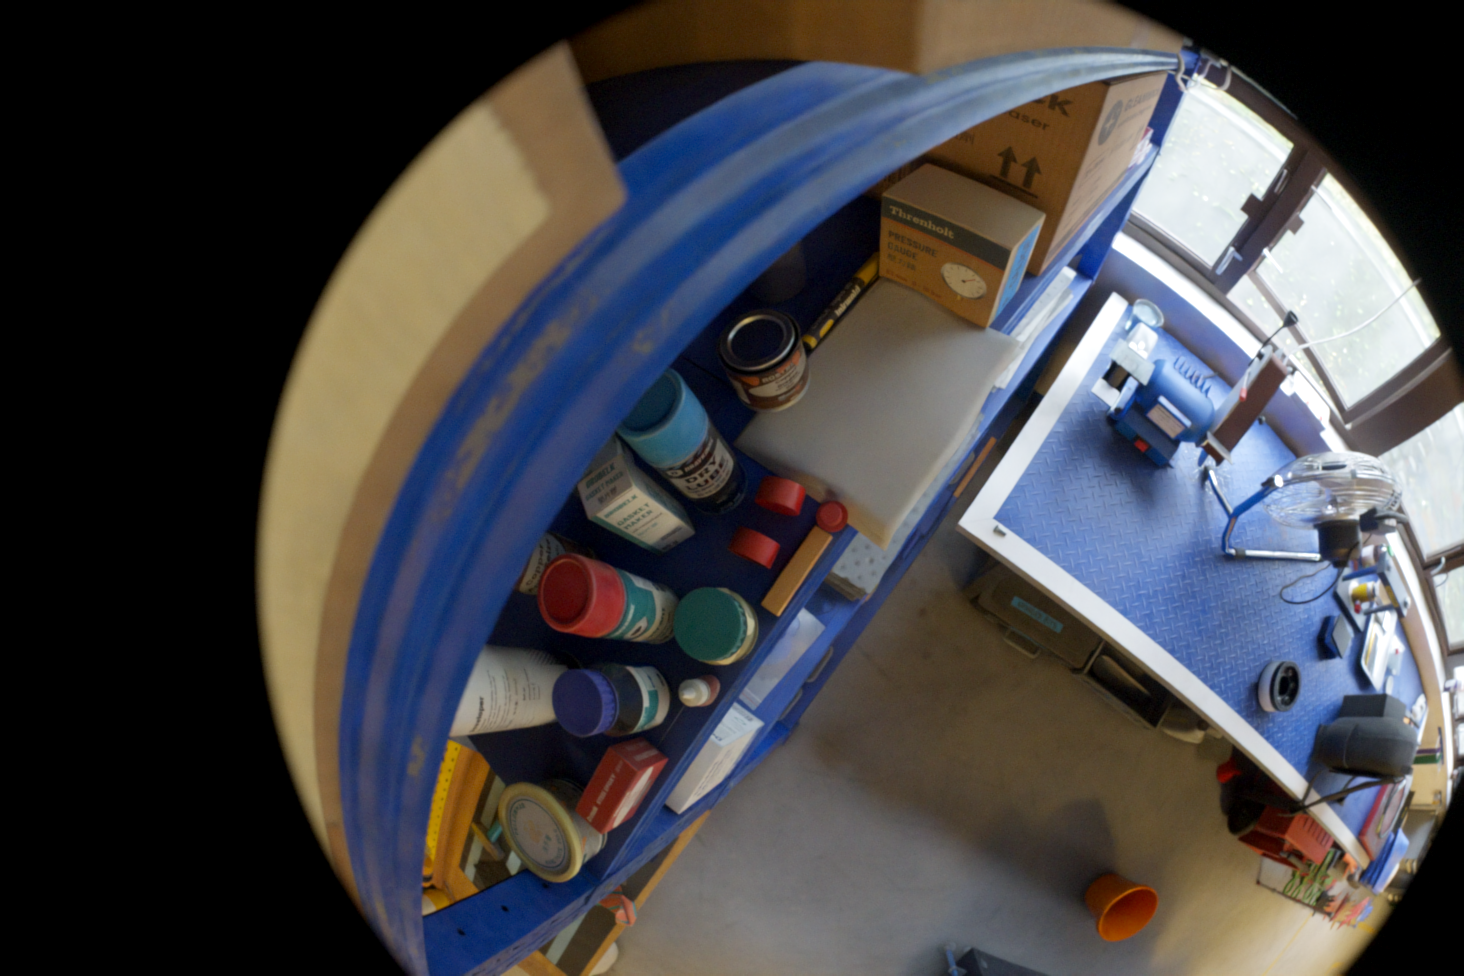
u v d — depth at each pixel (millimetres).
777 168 86
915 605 1866
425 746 85
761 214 100
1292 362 942
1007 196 355
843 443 440
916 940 1660
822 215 115
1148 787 1754
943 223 354
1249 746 955
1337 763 834
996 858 1720
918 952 1649
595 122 57
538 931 255
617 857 392
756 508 434
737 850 1722
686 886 1689
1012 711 1809
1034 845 1726
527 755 398
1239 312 971
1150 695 1757
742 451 441
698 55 57
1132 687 1805
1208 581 1018
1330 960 1301
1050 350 1481
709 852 1718
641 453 296
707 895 1685
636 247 75
